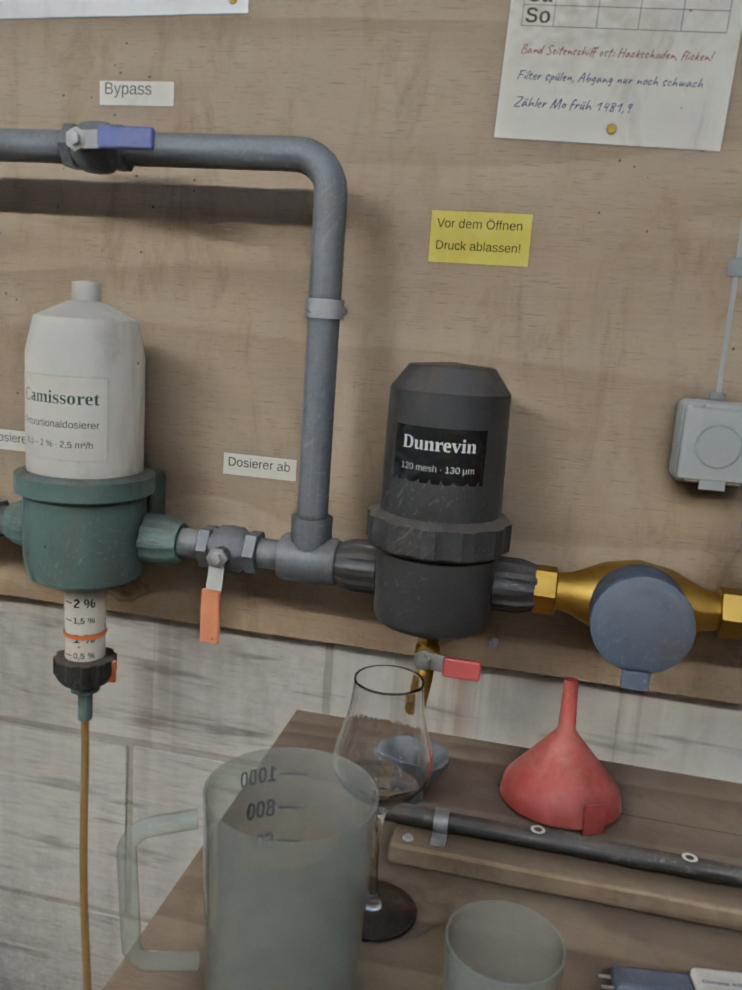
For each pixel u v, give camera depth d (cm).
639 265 82.2
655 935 64.5
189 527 97.5
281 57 85.9
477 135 83.2
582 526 87.8
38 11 90.4
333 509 93.4
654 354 83.3
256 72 86.7
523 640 91.4
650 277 82.2
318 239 79.2
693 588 77.7
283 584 96.2
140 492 85.8
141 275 93.3
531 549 89.4
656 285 82.2
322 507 84.4
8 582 104.1
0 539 103.2
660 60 78.5
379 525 78.3
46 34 90.8
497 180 83.6
